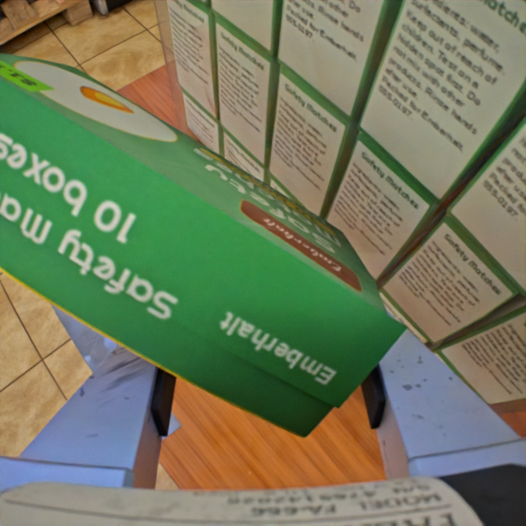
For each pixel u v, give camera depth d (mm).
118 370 96
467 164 107
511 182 98
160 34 1563
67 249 80
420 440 77
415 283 169
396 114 117
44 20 1599
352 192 166
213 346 88
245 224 81
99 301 84
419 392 88
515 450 69
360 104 131
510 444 70
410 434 78
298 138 171
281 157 195
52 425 81
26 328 1124
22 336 1115
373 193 154
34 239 80
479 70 85
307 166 180
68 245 80
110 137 79
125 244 80
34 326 1128
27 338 1114
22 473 68
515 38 73
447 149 110
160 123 128
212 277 83
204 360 89
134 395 90
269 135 194
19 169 75
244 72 170
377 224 165
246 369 90
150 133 101
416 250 155
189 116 258
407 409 84
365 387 101
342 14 106
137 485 71
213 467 237
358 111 135
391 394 88
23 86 75
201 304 84
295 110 160
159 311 85
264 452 242
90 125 78
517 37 72
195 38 183
